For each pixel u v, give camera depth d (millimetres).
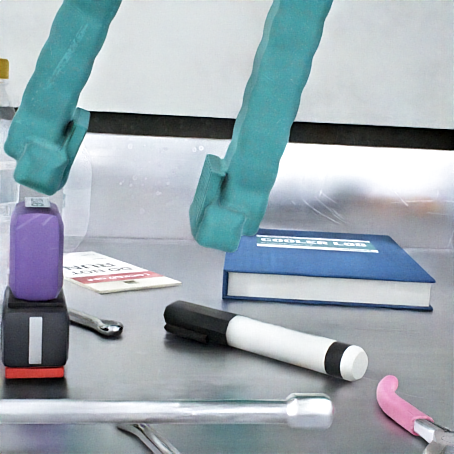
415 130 968
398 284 626
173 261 762
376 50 906
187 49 887
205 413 359
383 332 559
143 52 883
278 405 364
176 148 864
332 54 902
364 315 601
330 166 883
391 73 911
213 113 899
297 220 887
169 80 889
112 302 600
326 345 456
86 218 865
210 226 497
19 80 874
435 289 702
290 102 486
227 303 615
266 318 579
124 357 476
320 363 455
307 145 878
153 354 485
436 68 916
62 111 475
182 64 888
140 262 749
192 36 885
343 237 801
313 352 458
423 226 902
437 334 561
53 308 433
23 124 475
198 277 699
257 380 449
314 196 885
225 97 897
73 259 733
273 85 482
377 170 888
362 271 641
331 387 444
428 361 500
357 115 914
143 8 876
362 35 903
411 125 922
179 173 868
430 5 905
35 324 427
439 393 444
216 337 503
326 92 907
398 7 902
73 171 857
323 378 458
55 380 433
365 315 602
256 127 489
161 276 683
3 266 702
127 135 860
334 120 913
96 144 856
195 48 887
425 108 921
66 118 478
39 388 420
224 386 437
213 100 897
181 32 884
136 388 427
